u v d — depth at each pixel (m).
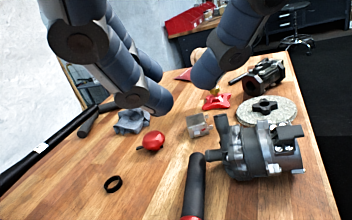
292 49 2.980
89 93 3.246
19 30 0.791
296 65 2.491
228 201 0.298
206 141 0.430
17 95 0.807
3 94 0.760
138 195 0.357
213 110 0.531
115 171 0.433
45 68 0.915
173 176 0.372
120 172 0.425
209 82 0.116
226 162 0.300
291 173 0.278
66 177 0.466
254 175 0.303
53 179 0.474
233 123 0.457
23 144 0.828
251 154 0.281
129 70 0.080
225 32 0.098
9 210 0.424
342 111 1.574
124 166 0.439
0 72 0.746
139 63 0.105
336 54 2.432
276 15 3.205
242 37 0.095
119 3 1.946
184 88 0.717
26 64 0.835
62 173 0.484
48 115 0.937
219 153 0.326
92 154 0.518
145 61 0.110
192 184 0.305
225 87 0.628
